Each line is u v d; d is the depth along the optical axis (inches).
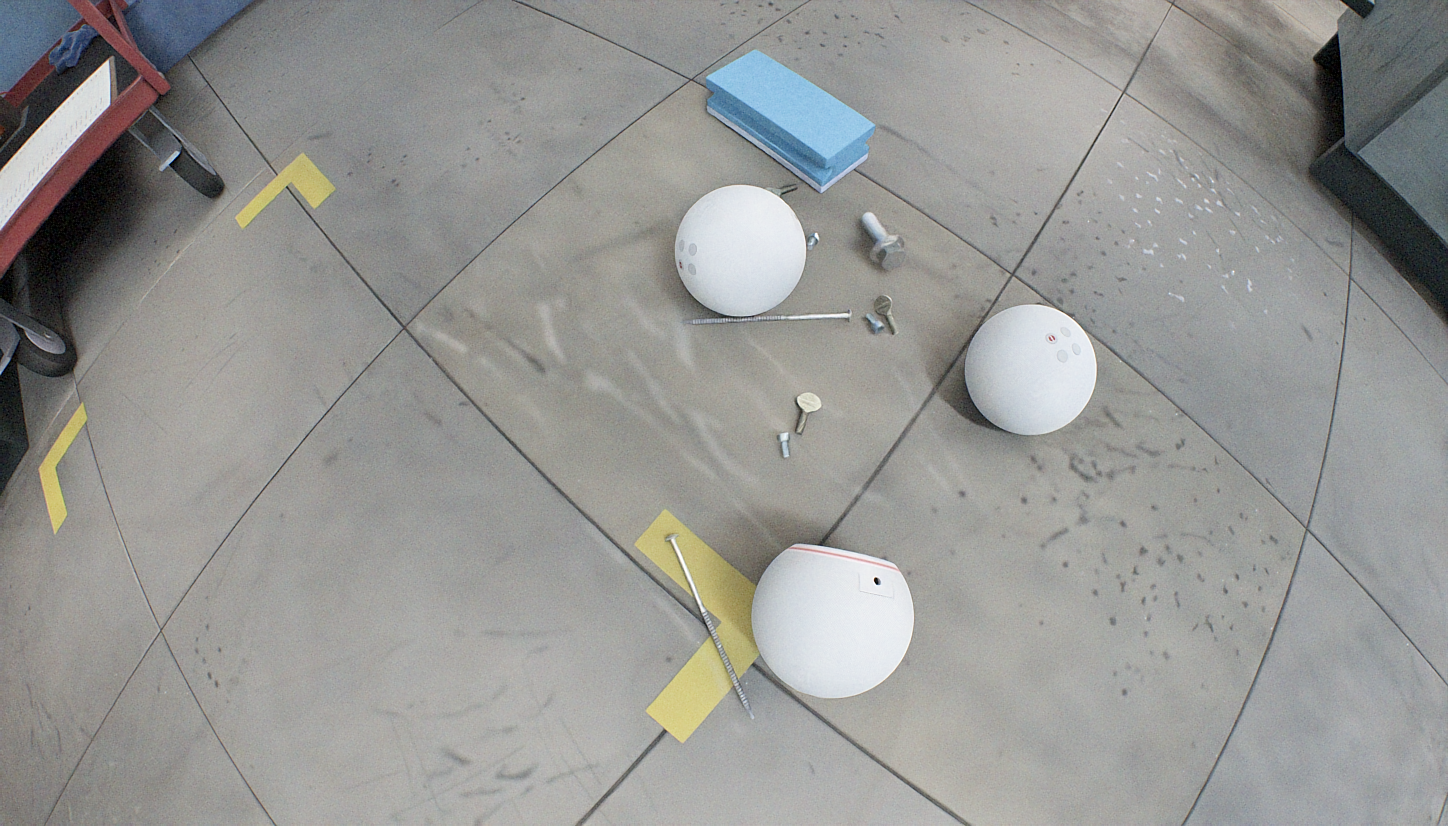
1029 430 13.56
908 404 15.63
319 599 13.64
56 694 11.65
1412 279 17.78
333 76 22.01
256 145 20.61
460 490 14.84
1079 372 12.33
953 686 12.95
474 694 12.92
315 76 22.17
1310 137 20.95
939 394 15.71
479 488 14.87
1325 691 11.91
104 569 13.54
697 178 18.51
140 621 13.00
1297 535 13.83
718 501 14.74
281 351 16.50
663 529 14.46
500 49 21.69
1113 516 14.36
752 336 16.38
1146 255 17.54
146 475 14.86
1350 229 18.66
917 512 14.55
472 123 19.93
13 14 13.72
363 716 12.54
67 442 15.27
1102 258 17.44
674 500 14.75
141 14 20.74
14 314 13.43
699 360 16.13
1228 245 17.87
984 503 14.60
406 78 21.36
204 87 23.18
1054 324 12.66
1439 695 11.14
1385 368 15.99
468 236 17.88
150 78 13.21
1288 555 13.62
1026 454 15.05
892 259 16.31
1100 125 19.91
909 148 19.03
